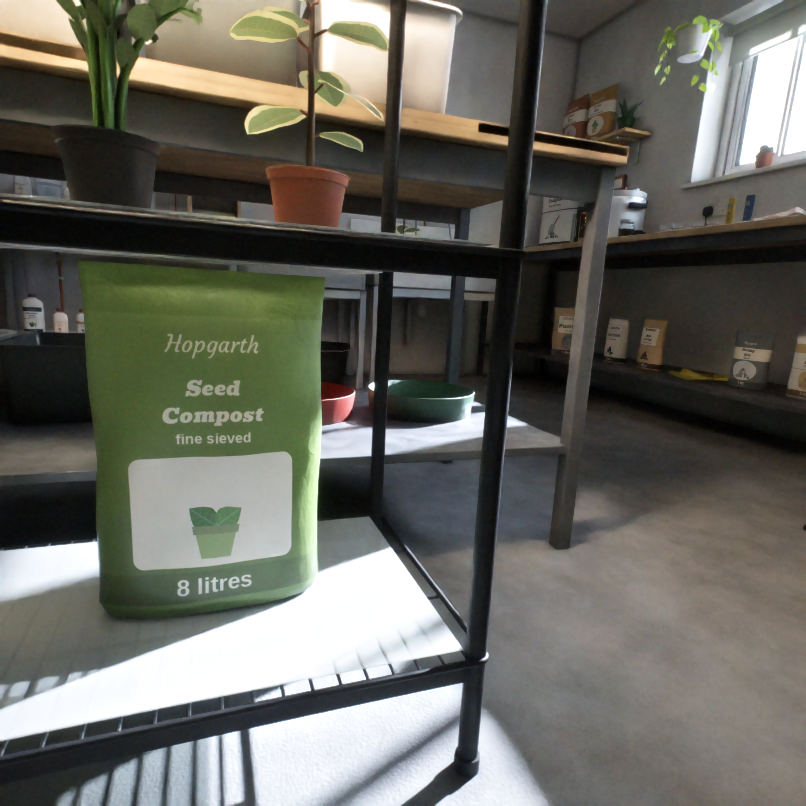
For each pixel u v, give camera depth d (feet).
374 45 2.351
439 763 2.249
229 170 4.545
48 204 1.357
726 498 5.630
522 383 12.712
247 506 2.221
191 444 2.110
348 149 3.145
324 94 2.571
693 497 5.601
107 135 1.706
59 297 10.515
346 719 2.449
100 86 1.776
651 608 3.491
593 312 3.901
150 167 1.845
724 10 9.484
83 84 2.678
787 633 3.317
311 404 2.304
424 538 4.297
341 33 2.293
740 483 6.152
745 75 9.745
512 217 1.789
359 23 2.191
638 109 11.306
